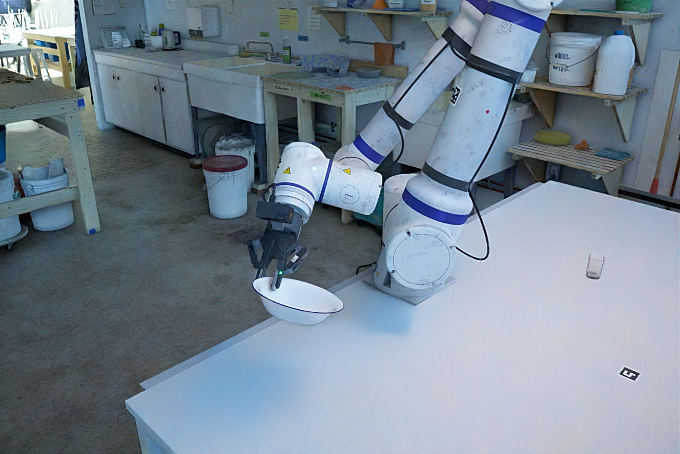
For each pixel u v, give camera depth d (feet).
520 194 7.338
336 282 10.336
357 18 13.329
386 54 12.652
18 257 11.231
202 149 16.254
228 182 12.667
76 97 11.215
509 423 3.565
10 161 17.169
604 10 8.500
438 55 4.106
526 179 11.387
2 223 11.172
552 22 9.518
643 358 4.156
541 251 5.802
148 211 13.438
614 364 4.097
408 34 12.426
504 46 3.597
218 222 12.834
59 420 7.070
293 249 3.894
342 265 10.938
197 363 4.148
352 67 13.807
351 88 11.726
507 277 5.305
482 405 3.720
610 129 9.910
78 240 11.966
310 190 4.058
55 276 10.520
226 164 12.765
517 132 10.481
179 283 10.298
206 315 9.331
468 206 4.089
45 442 6.721
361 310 4.792
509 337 4.424
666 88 9.052
